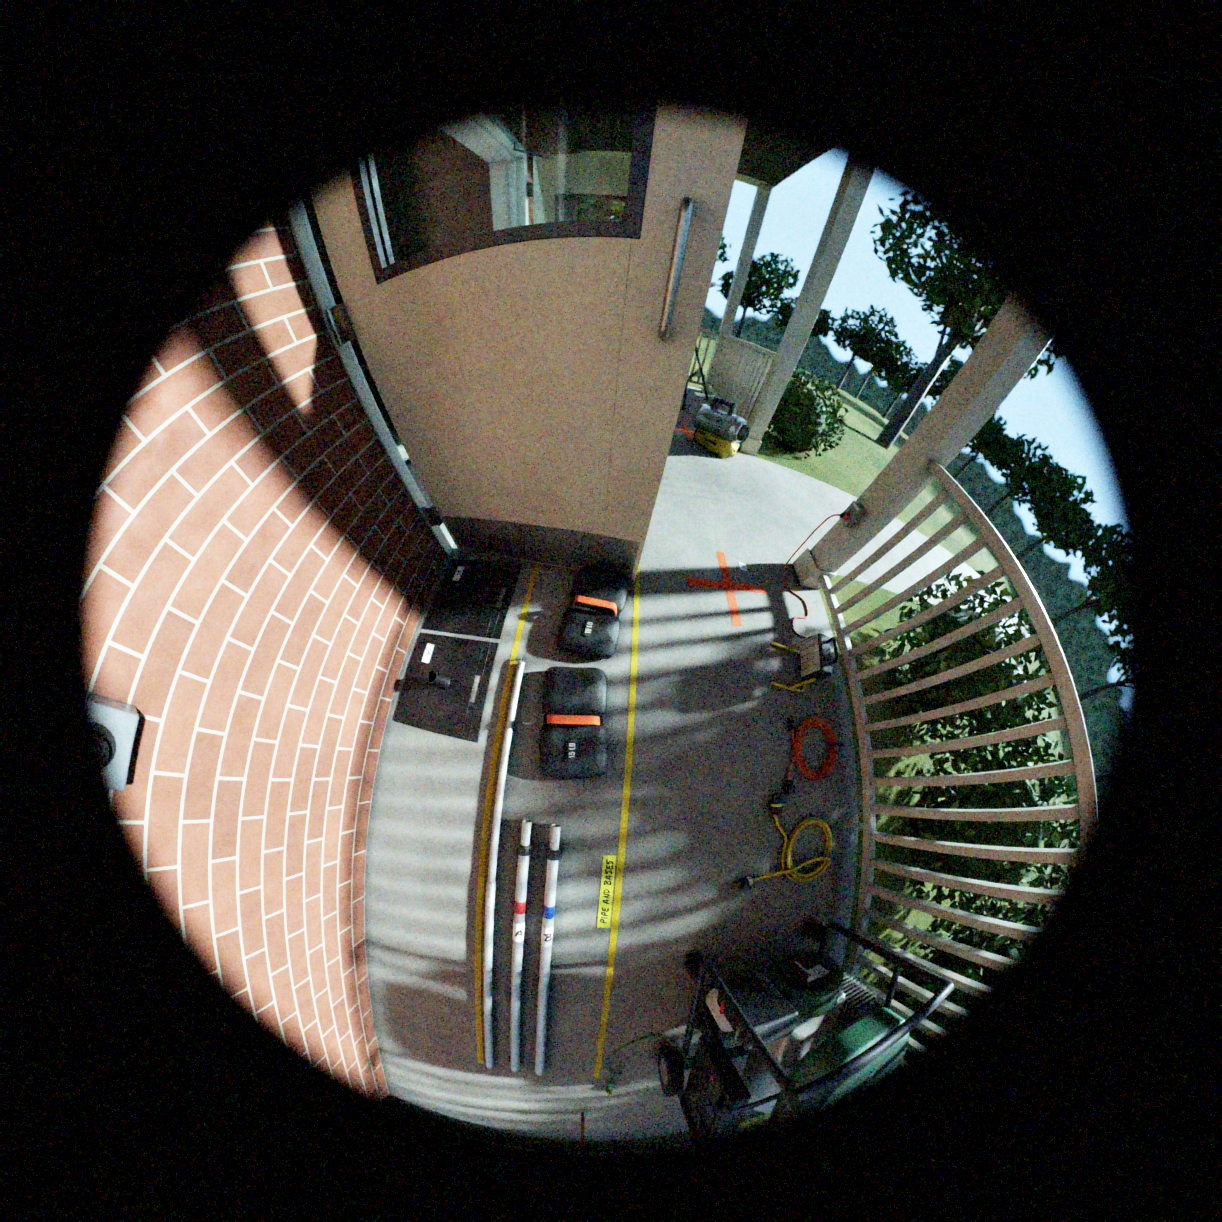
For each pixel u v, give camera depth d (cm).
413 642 95.5
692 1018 30.1
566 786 78.3
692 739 88.3
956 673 42.8
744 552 133.1
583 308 31.0
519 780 77.6
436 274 20.9
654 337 35.0
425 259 17.2
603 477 70.9
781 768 83.8
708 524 140.5
